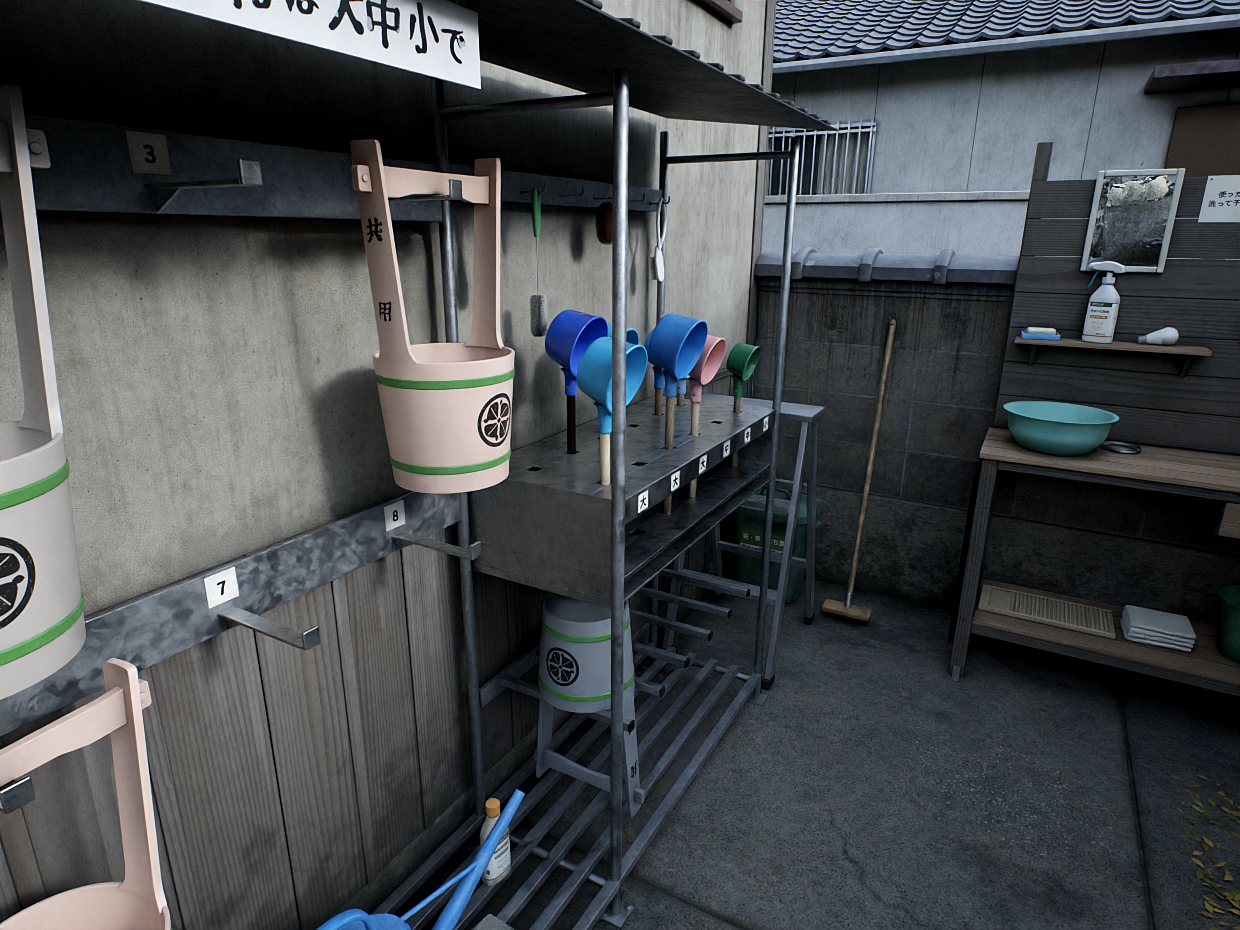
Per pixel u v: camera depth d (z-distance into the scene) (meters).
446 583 1.623
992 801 1.977
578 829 1.743
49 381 0.710
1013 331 2.516
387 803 1.564
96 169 0.877
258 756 1.261
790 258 1.994
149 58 0.954
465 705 1.750
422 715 1.612
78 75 0.889
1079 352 2.437
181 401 1.056
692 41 2.244
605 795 1.849
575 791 1.862
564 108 1.209
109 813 1.054
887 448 2.971
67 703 0.938
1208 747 2.194
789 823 1.897
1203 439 2.332
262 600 1.165
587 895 1.685
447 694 1.684
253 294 1.127
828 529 3.166
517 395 1.746
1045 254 2.415
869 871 1.755
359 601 1.409
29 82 0.849
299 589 1.224
